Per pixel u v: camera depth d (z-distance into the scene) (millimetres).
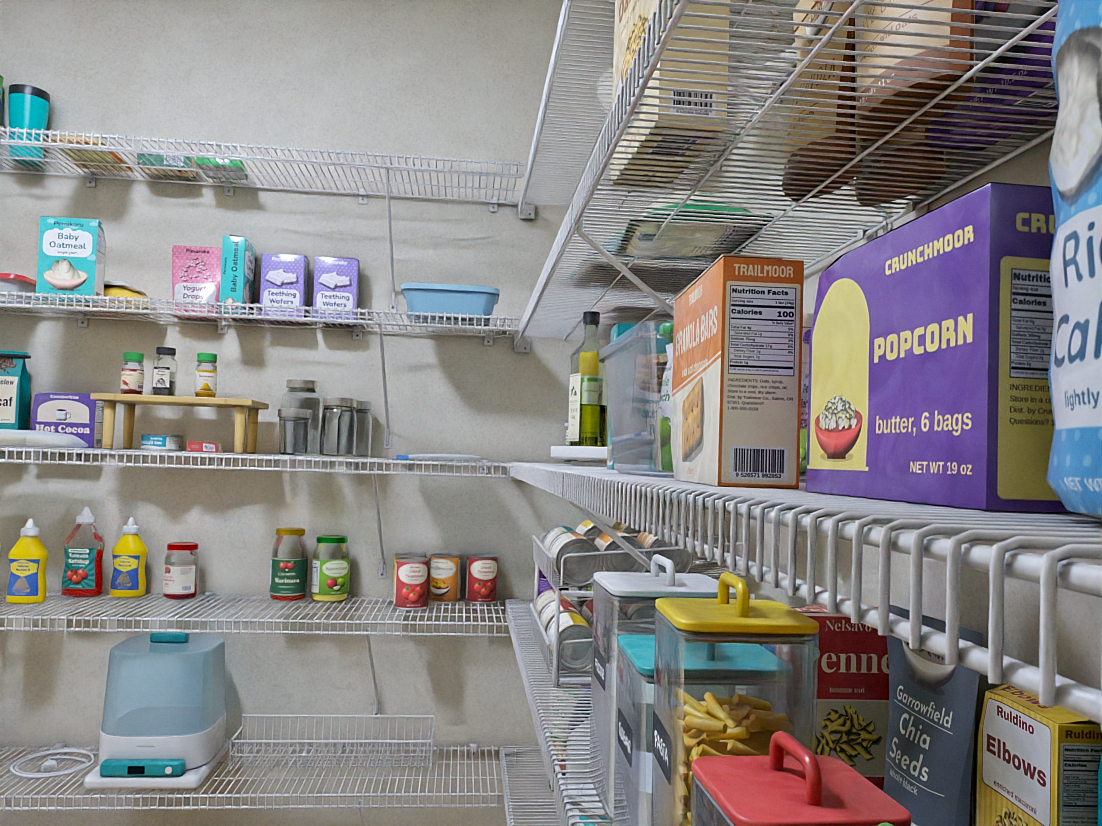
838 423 419
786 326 510
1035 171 782
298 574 1973
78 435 1957
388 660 2079
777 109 1458
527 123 2158
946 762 776
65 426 1955
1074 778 620
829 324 432
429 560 2097
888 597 233
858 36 1157
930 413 341
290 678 2055
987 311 307
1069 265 246
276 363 2076
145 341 2048
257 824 2036
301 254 2091
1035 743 647
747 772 513
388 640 2081
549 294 1588
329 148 2107
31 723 1993
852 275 410
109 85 2059
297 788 2048
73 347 2031
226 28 2092
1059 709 651
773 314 510
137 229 2055
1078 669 705
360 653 2073
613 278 1431
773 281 510
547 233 2154
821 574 1211
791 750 491
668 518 479
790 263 511
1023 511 308
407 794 1784
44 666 2000
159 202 2062
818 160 842
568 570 1335
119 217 2051
